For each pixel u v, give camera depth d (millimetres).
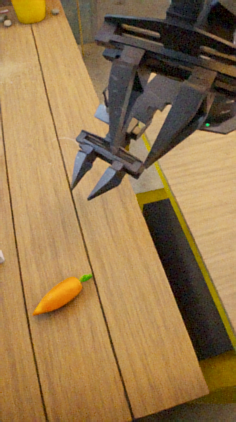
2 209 768
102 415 539
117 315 638
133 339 613
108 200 785
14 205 774
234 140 931
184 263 1392
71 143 884
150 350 602
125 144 656
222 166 877
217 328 1243
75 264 695
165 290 667
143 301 654
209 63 256
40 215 760
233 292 688
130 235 735
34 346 602
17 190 798
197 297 1311
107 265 696
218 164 881
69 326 624
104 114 556
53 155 860
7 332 615
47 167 838
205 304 1295
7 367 579
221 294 686
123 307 647
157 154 271
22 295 657
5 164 845
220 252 740
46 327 622
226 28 278
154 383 570
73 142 886
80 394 558
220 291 690
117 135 280
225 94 277
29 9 1182
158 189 1739
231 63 264
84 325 626
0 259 681
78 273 684
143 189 1907
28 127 917
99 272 687
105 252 712
